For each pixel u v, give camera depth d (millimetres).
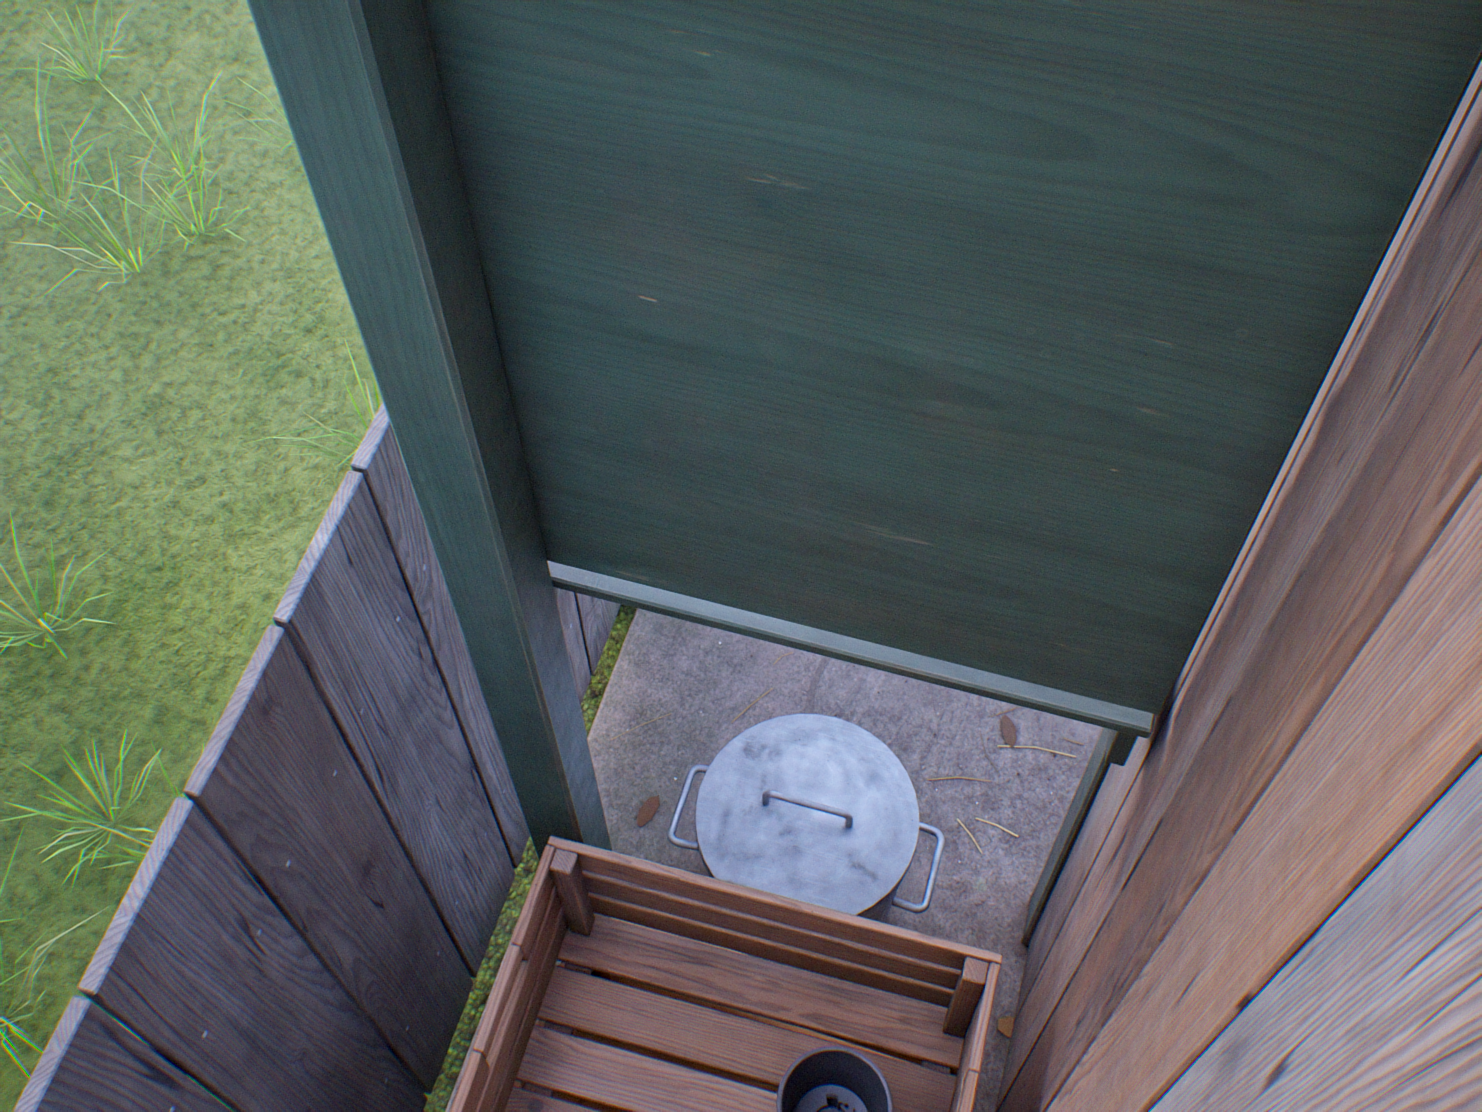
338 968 1502
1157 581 1005
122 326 2637
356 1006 1604
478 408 983
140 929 1098
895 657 1205
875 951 1502
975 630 1122
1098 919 1327
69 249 2727
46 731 2249
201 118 2811
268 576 2380
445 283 883
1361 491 717
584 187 851
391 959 1651
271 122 2885
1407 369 685
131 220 2761
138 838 2163
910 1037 1583
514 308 960
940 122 741
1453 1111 417
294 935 1375
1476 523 527
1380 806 559
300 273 2694
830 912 1457
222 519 2434
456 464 1018
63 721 2257
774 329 905
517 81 799
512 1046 1520
